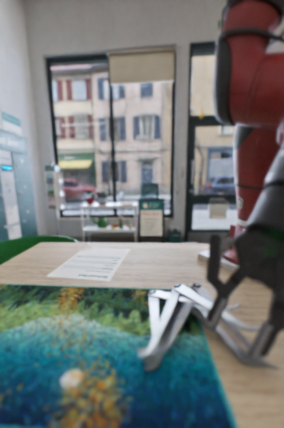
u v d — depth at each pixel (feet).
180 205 12.454
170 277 1.469
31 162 11.848
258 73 0.819
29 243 4.863
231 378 0.715
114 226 12.356
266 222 0.697
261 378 0.713
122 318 1.036
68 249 2.130
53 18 11.136
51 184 10.961
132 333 0.932
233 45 0.864
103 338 0.906
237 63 0.861
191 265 1.669
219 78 0.924
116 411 0.617
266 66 0.806
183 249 2.058
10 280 1.473
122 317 1.043
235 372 0.737
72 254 1.979
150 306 1.080
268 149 1.279
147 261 1.770
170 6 10.586
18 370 0.759
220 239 0.817
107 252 2.007
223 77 0.904
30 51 11.541
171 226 12.541
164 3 10.583
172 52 11.157
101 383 0.704
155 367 0.737
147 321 1.010
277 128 0.903
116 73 11.582
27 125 11.477
